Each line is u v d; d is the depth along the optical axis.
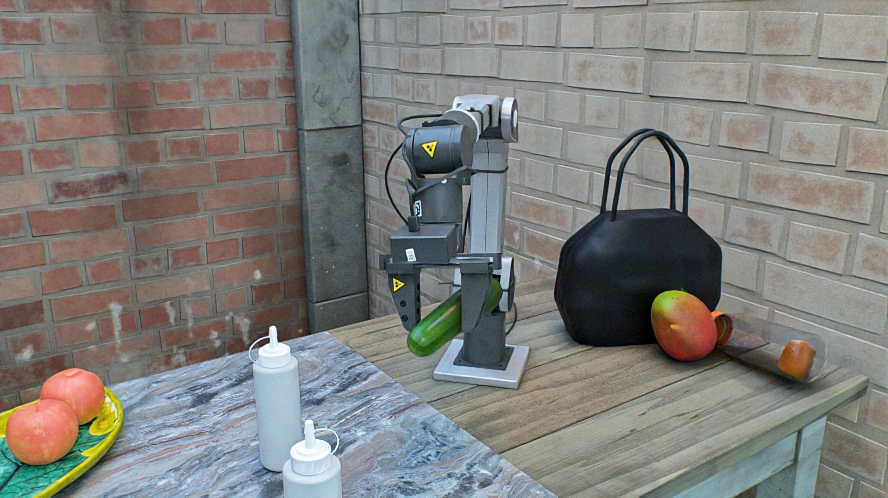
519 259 2.012
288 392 0.947
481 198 1.200
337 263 2.672
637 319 1.339
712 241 1.344
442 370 1.234
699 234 1.335
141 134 2.255
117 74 2.177
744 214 1.430
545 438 1.059
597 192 1.736
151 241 2.345
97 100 2.162
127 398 1.171
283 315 2.671
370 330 1.433
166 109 2.276
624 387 1.207
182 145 2.329
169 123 2.290
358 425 1.091
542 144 1.864
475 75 2.034
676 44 1.491
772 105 1.347
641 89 1.583
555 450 1.029
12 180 2.088
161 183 2.321
